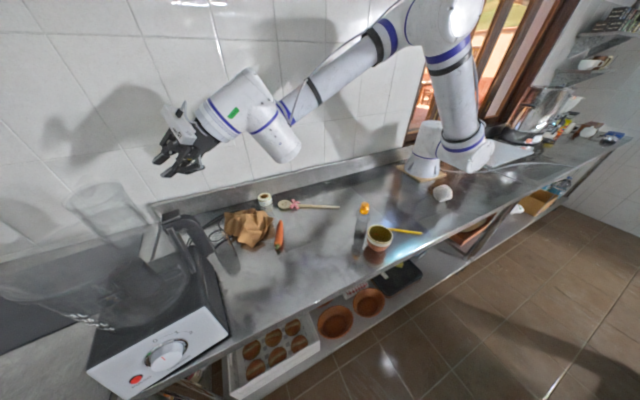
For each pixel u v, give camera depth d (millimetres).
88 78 533
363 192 996
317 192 997
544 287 1481
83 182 649
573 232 1948
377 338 1214
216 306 464
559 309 1351
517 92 1686
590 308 1355
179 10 540
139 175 711
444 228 783
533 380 1054
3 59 459
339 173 1113
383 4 767
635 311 1341
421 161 1070
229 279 604
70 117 557
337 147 1051
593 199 2085
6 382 413
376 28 574
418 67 1004
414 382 1049
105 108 578
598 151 1424
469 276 1558
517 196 963
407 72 991
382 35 571
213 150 777
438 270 1386
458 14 457
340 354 1149
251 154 856
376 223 808
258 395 873
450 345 1184
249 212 830
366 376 1069
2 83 476
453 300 1403
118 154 650
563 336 1220
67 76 515
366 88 935
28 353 453
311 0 659
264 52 678
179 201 790
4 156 541
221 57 635
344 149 1080
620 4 1558
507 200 936
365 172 1171
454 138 793
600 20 1547
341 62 584
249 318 513
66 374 423
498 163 1256
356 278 606
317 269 632
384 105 1039
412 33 551
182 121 400
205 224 792
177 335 389
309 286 585
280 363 844
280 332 1039
